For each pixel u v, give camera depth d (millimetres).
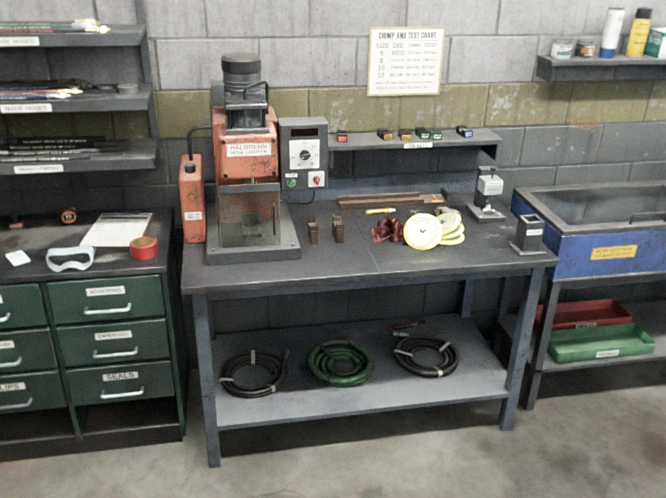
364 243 2439
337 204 2768
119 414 2701
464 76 2691
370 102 2667
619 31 2608
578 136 2928
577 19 2667
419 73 2638
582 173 3024
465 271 2302
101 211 2642
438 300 3220
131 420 2670
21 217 2582
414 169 2850
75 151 2324
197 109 2547
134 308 2305
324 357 2840
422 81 2657
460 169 2898
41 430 2608
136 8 2302
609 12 2584
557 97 2816
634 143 3002
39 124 2462
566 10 2640
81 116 2477
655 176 3112
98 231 2471
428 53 2606
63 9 2292
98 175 2598
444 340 2950
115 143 2442
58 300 2234
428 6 2527
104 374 2413
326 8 2459
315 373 2712
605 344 2985
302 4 2436
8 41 2026
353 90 2630
